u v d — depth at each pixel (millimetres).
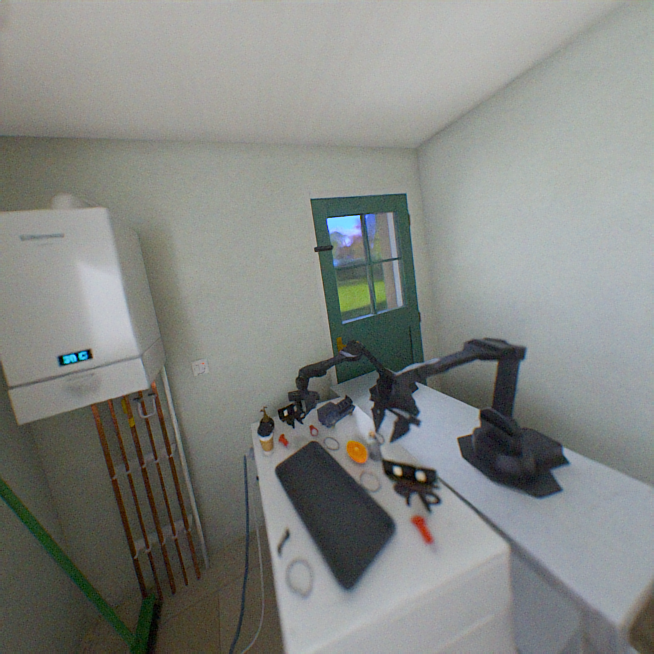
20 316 580
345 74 770
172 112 800
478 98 1026
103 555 918
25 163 791
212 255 1015
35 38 522
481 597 413
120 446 862
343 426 810
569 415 989
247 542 803
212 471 1054
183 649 795
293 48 651
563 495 531
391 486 567
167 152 938
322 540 477
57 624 774
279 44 633
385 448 684
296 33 612
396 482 575
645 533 444
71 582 862
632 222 759
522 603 641
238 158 1037
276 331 1134
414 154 1396
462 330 1352
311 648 345
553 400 1029
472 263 1234
